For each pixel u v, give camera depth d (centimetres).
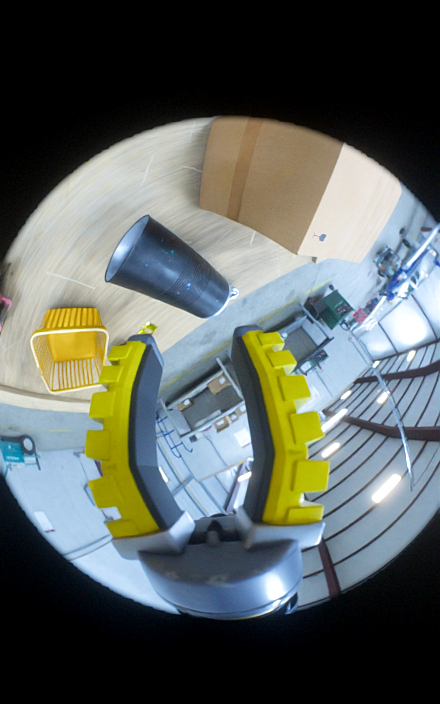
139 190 8.0
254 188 7.6
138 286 15.2
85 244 9.9
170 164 5.9
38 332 8.6
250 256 30.9
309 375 292.1
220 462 289.1
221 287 24.6
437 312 353.1
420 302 514.8
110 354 5.1
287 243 9.7
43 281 7.9
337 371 280.7
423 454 186.9
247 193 8.5
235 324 206.3
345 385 271.1
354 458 615.5
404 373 716.0
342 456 715.0
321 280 218.3
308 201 5.6
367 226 7.8
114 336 28.5
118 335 29.1
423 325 580.2
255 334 6.3
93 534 84.2
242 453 285.6
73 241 7.9
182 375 251.3
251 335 6.2
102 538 93.3
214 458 293.2
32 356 13.0
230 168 6.7
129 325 29.1
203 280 20.4
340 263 191.3
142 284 15.0
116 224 10.9
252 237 25.8
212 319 168.4
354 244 10.8
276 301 209.2
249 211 10.1
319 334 304.0
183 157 5.3
